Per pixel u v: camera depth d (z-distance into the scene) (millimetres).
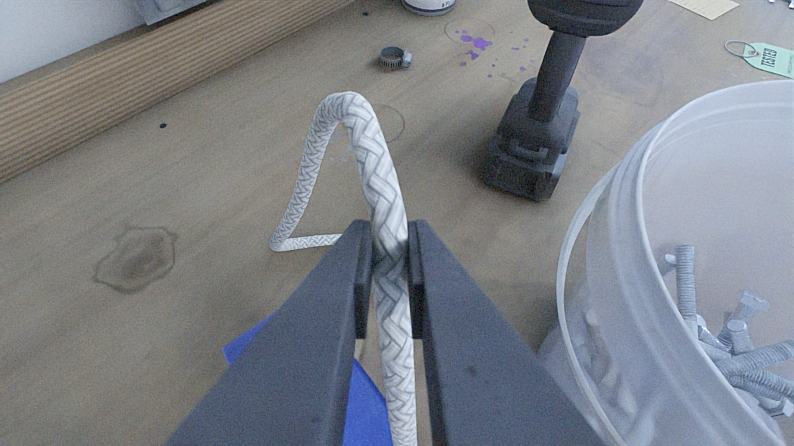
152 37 417
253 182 398
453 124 450
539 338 317
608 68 512
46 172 400
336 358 57
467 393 51
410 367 111
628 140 441
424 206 386
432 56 519
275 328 63
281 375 53
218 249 355
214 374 297
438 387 54
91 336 311
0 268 341
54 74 374
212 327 316
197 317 321
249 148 423
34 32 365
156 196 386
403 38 540
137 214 374
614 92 486
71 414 281
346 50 523
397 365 108
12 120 369
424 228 102
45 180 394
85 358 302
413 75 497
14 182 392
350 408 179
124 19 409
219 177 401
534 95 328
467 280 77
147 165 407
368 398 182
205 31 453
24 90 364
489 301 71
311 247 358
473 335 62
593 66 514
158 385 292
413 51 525
